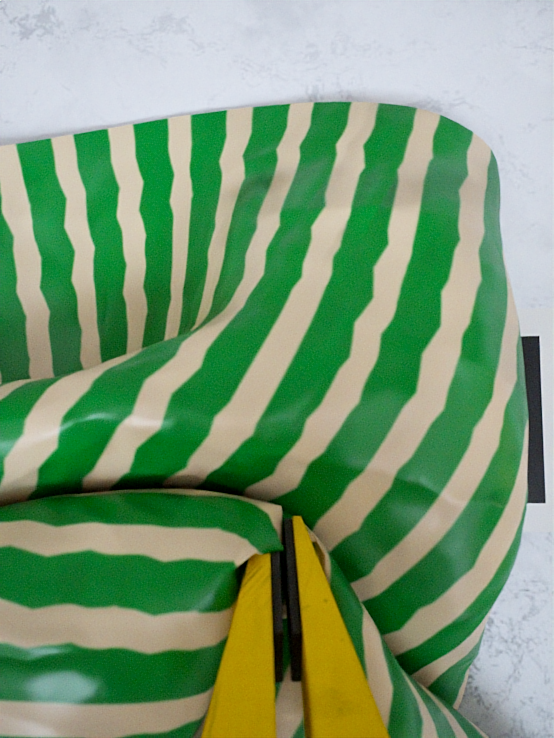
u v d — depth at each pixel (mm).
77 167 205
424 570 152
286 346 142
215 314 158
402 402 145
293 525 142
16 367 207
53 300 207
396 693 135
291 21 207
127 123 211
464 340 150
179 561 131
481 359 150
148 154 204
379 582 156
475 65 200
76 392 140
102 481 152
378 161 174
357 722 98
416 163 173
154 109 210
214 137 199
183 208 198
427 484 146
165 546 133
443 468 146
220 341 143
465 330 151
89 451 144
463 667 172
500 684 188
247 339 143
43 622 129
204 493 143
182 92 210
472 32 201
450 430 146
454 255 157
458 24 202
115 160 205
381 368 144
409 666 168
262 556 132
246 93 207
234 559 127
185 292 185
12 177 203
